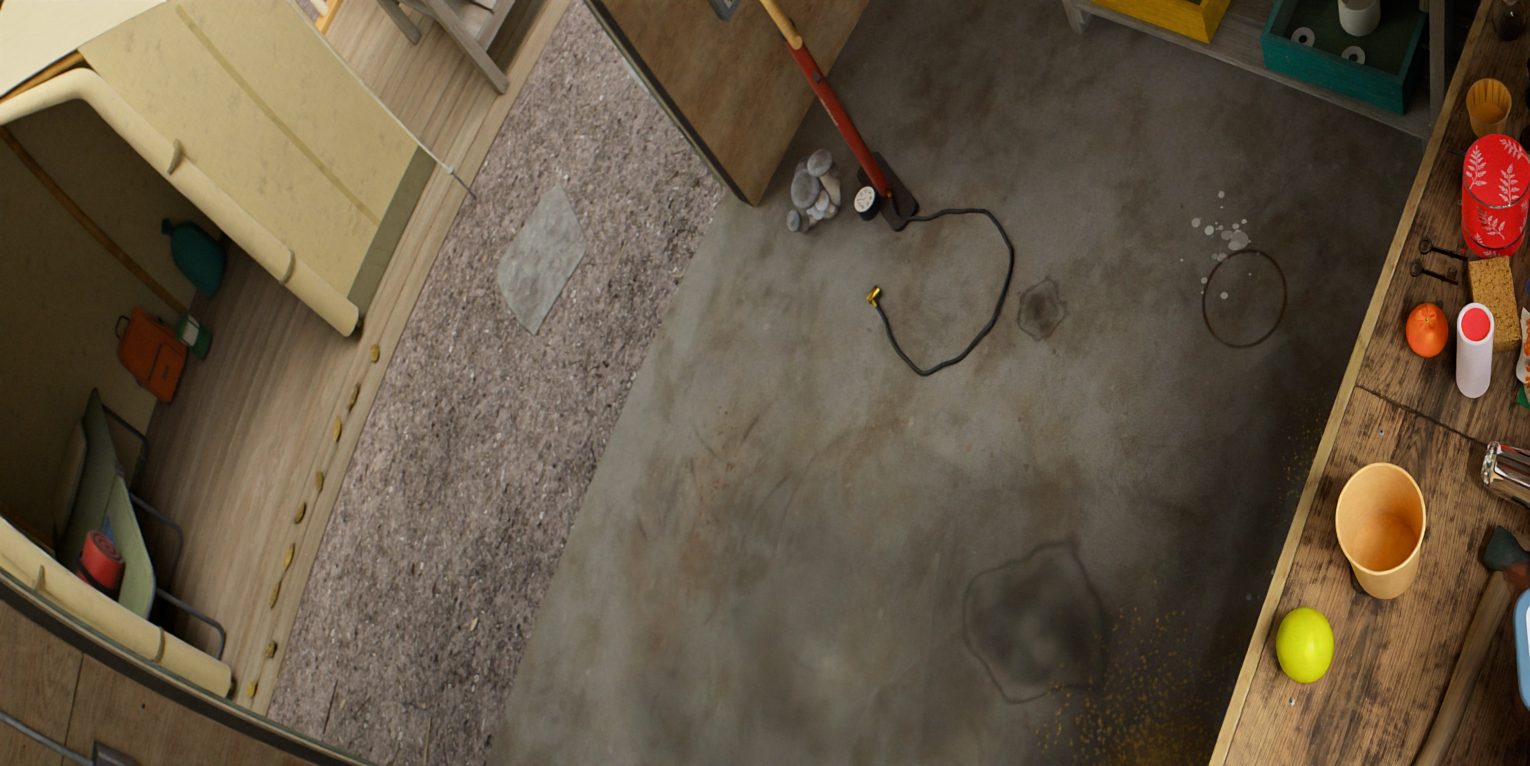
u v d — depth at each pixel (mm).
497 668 2154
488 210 2614
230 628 2114
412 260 2555
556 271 2527
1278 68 2540
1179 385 2419
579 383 2416
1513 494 1333
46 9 1154
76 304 1807
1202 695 2198
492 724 2106
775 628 2218
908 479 2339
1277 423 2392
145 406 2320
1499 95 1556
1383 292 1472
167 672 1050
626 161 2651
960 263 2520
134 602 1685
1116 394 2410
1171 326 2466
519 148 2688
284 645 2116
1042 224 2554
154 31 1366
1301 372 2431
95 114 1757
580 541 2270
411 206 2605
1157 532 2308
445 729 2091
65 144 1598
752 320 2471
